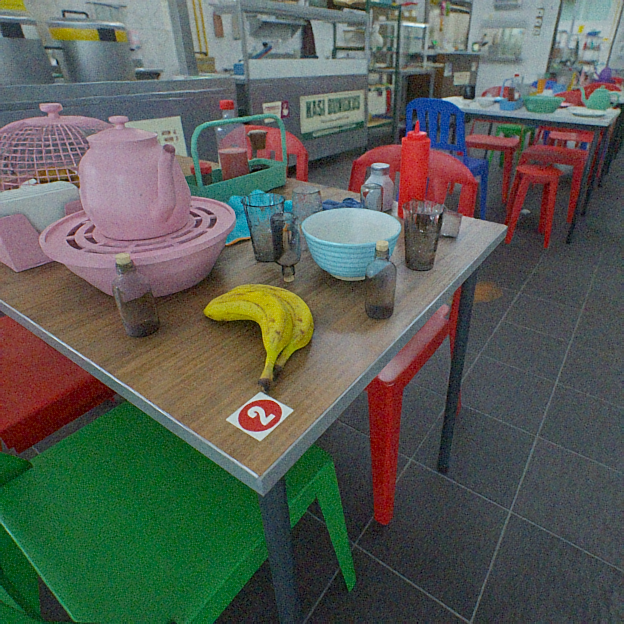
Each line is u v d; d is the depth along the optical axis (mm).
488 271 2325
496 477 1195
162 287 562
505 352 1698
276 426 387
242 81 3175
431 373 1578
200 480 684
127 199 519
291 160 3799
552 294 2117
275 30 5893
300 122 3754
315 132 3960
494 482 1180
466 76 6588
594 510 1113
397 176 4033
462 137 2387
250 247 731
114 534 605
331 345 495
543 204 2741
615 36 6574
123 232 542
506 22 7284
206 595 536
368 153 1193
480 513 1100
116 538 600
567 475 1205
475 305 2009
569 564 994
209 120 2970
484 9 7393
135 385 428
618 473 1215
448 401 1068
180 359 466
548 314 1954
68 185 671
